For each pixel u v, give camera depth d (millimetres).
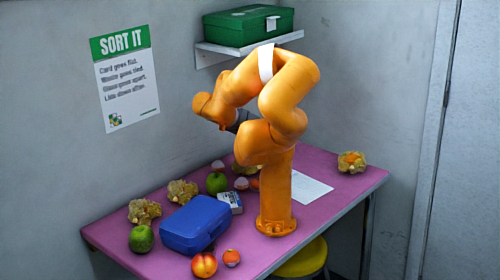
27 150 1332
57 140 1391
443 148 1685
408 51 1655
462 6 1491
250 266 1332
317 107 2001
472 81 1544
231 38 1587
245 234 1465
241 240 1439
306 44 1935
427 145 1705
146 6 1497
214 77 1795
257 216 1550
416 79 1668
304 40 1935
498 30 1445
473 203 1676
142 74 1550
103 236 1479
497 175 1588
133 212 1511
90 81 1420
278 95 1077
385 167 1871
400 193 1863
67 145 1418
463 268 1785
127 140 1574
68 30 1330
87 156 1478
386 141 1830
